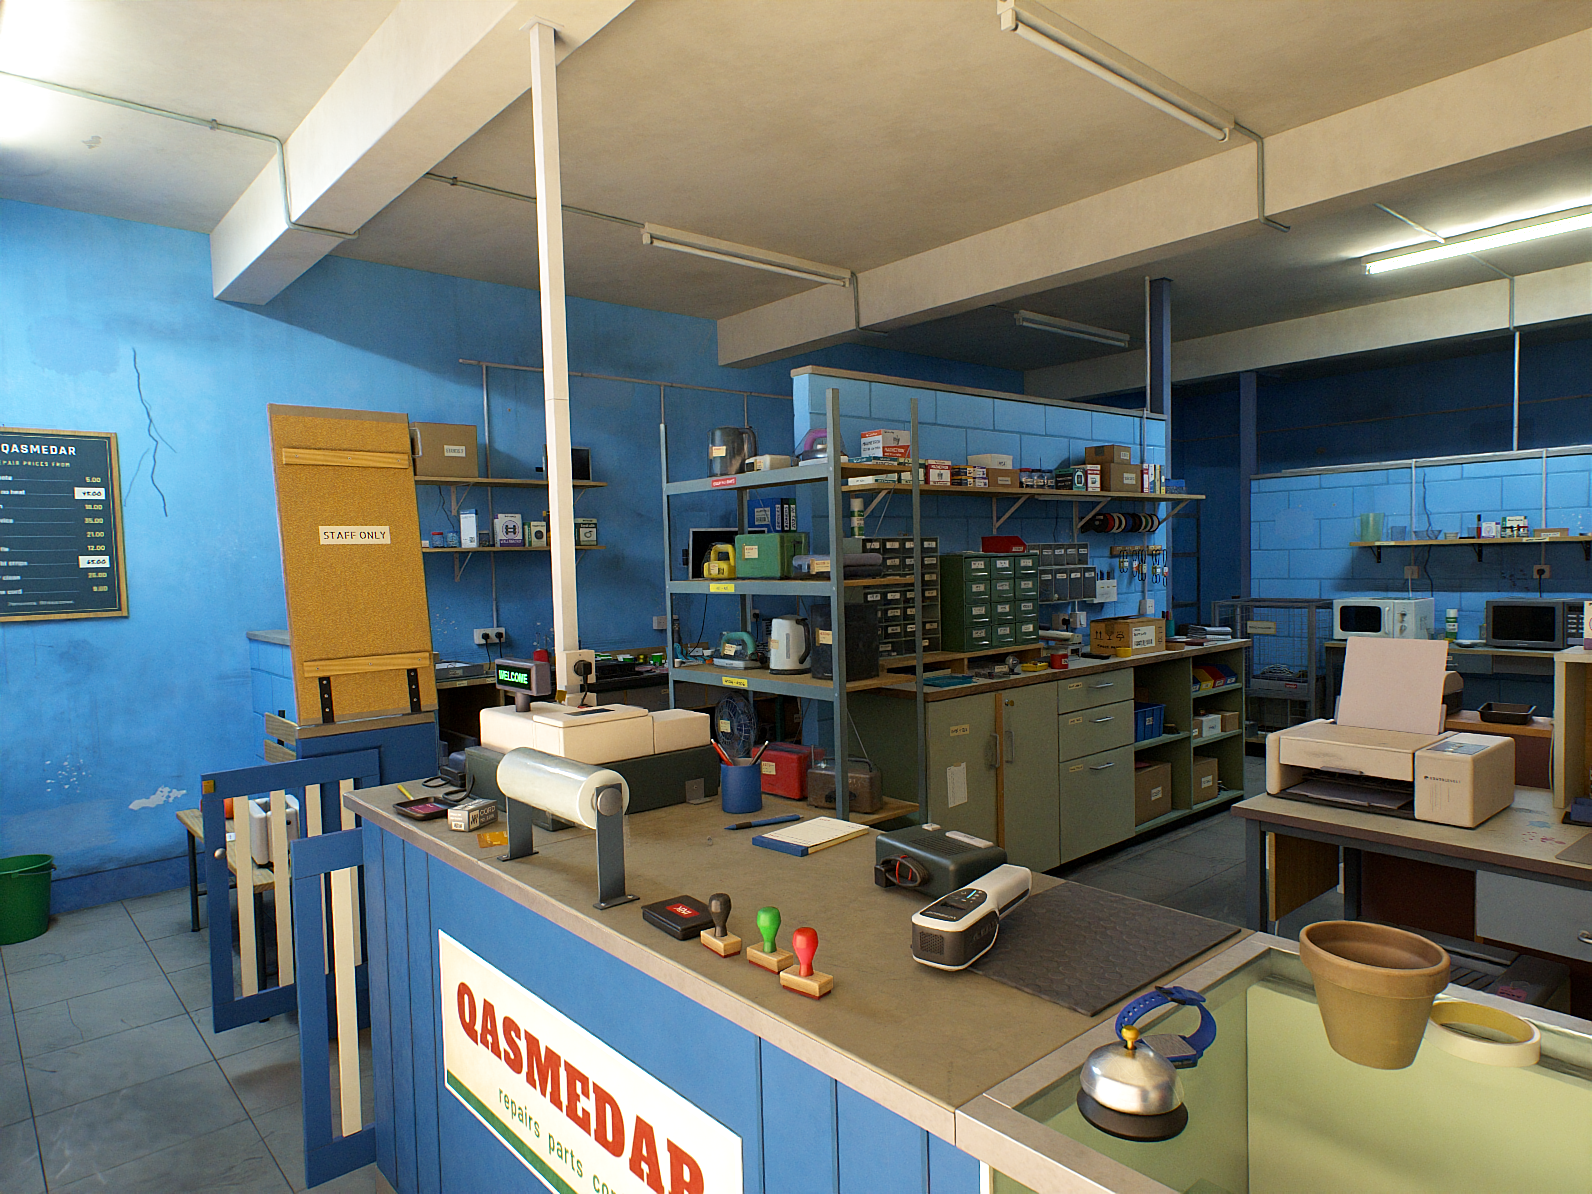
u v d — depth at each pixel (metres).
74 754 4.102
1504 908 1.848
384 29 2.700
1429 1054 0.996
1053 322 6.331
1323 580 6.595
